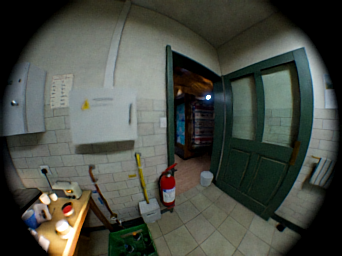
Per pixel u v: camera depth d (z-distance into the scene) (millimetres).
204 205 910
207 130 2297
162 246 414
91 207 380
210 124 2287
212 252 304
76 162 381
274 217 338
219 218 655
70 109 263
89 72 350
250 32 408
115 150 524
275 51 302
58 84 250
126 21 342
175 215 799
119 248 314
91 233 372
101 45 331
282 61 271
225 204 839
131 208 620
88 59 319
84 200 321
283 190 337
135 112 444
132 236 442
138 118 578
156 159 690
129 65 474
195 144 2298
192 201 1019
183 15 459
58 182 271
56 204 193
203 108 2186
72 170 363
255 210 542
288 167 349
